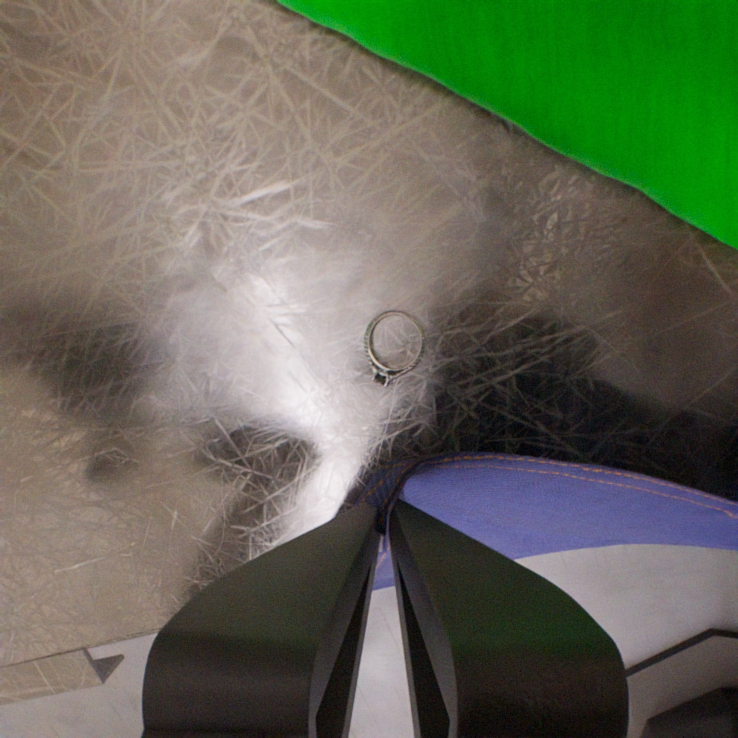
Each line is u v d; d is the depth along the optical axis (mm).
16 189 208
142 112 192
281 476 240
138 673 520
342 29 166
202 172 197
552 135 167
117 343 226
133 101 192
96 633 290
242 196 199
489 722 73
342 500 241
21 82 194
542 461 148
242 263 208
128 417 239
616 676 72
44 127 198
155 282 215
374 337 212
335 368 219
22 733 575
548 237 191
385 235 198
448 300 203
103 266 215
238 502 248
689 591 414
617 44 153
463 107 180
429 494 166
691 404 207
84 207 207
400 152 187
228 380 226
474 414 219
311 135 189
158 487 250
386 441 228
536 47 156
